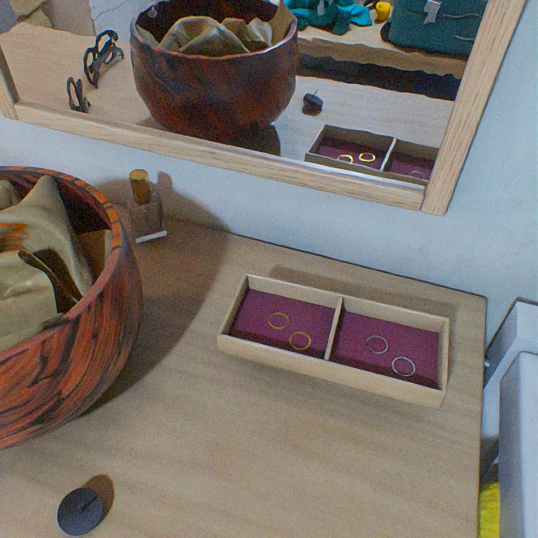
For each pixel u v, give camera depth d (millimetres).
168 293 554
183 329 520
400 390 415
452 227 527
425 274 582
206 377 482
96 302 358
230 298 550
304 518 398
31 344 328
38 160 672
